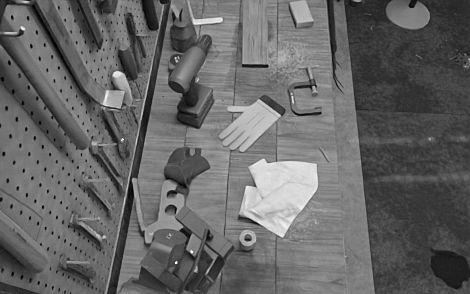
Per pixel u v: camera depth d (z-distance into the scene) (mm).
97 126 774
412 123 2284
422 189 2090
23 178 522
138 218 1039
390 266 1899
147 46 1121
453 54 2534
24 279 537
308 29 1409
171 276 639
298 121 1226
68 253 672
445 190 2088
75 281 707
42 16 530
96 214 793
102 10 741
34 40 532
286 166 1150
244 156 1167
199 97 1174
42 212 577
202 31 1400
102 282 848
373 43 2572
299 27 1406
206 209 1088
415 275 1880
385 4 2744
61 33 581
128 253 1029
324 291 989
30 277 553
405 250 1936
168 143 1185
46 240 593
